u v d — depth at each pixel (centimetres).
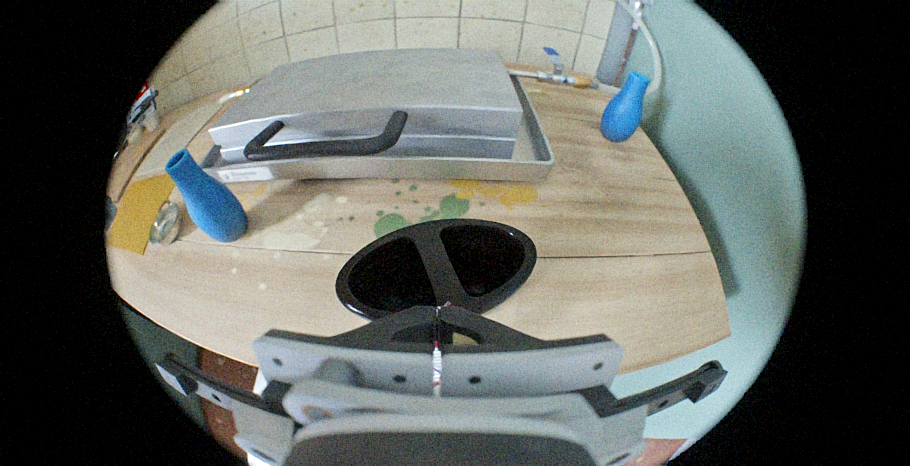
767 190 23.1
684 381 5.2
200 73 53.3
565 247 28.8
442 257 15.9
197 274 24.1
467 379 5.4
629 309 24.4
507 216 30.9
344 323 23.1
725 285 32.5
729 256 32.6
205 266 24.9
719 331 21.6
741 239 29.9
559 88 52.2
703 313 23.4
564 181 34.7
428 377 5.4
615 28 49.9
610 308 24.6
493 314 24.3
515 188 33.4
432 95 28.1
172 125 47.0
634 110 33.8
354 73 32.4
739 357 22.6
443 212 30.9
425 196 32.2
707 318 23.0
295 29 51.1
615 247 28.9
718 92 29.7
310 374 5.3
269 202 31.0
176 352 58.8
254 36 48.9
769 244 22.7
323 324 22.8
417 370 5.4
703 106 35.5
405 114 26.9
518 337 8.8
